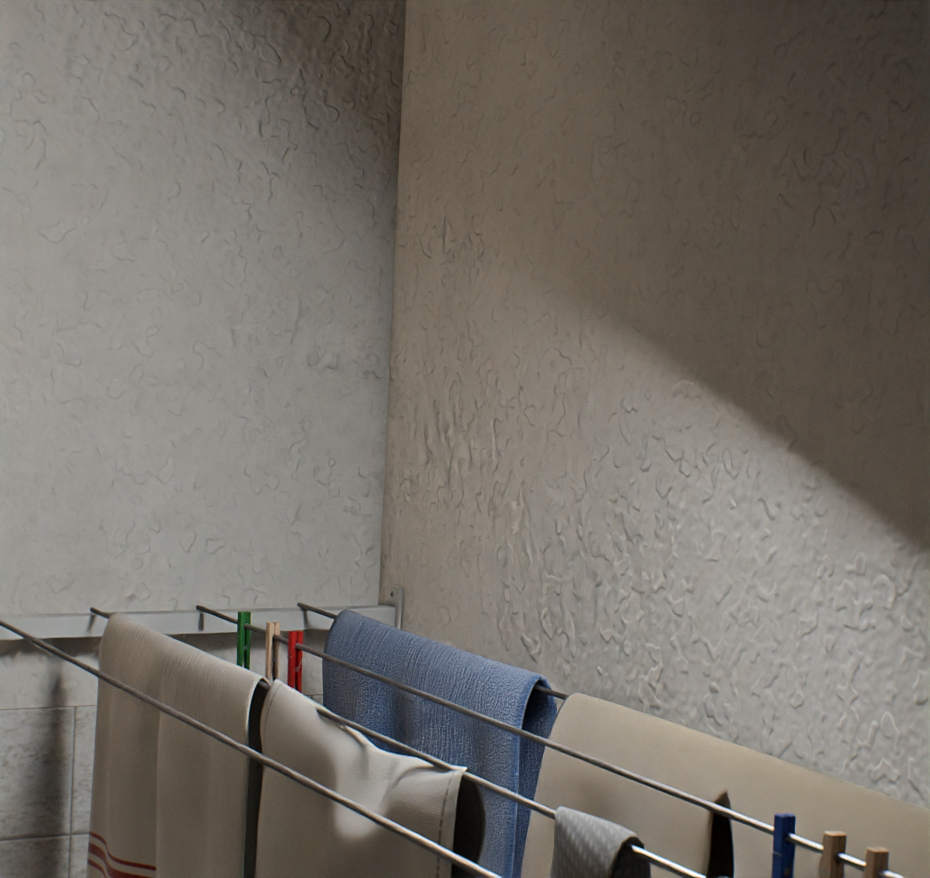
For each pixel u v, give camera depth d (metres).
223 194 2.542
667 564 2.125
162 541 2.540
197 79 2.514
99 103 2.459
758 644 1.992
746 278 2.016
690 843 1.808
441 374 2.546
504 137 2.420
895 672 1.822
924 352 1.795
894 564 1.825
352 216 2.626
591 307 2.255
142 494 2.523
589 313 2.258
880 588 1.841
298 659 2.267
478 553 2.461
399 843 1.741
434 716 2.217
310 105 2.587
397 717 2.321
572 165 2.291
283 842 1.925
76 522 2.486
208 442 2.558
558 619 2.305
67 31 2.435
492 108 2.445
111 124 2.468
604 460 2.229
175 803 2.160
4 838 2.475
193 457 2.550
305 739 1.906
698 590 2.078
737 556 2.023
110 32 2.459
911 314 1.810
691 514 2.090
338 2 2.594
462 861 1.403
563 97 2.309
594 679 2.240
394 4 2.630
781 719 1.960
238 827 2.033
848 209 1.885
